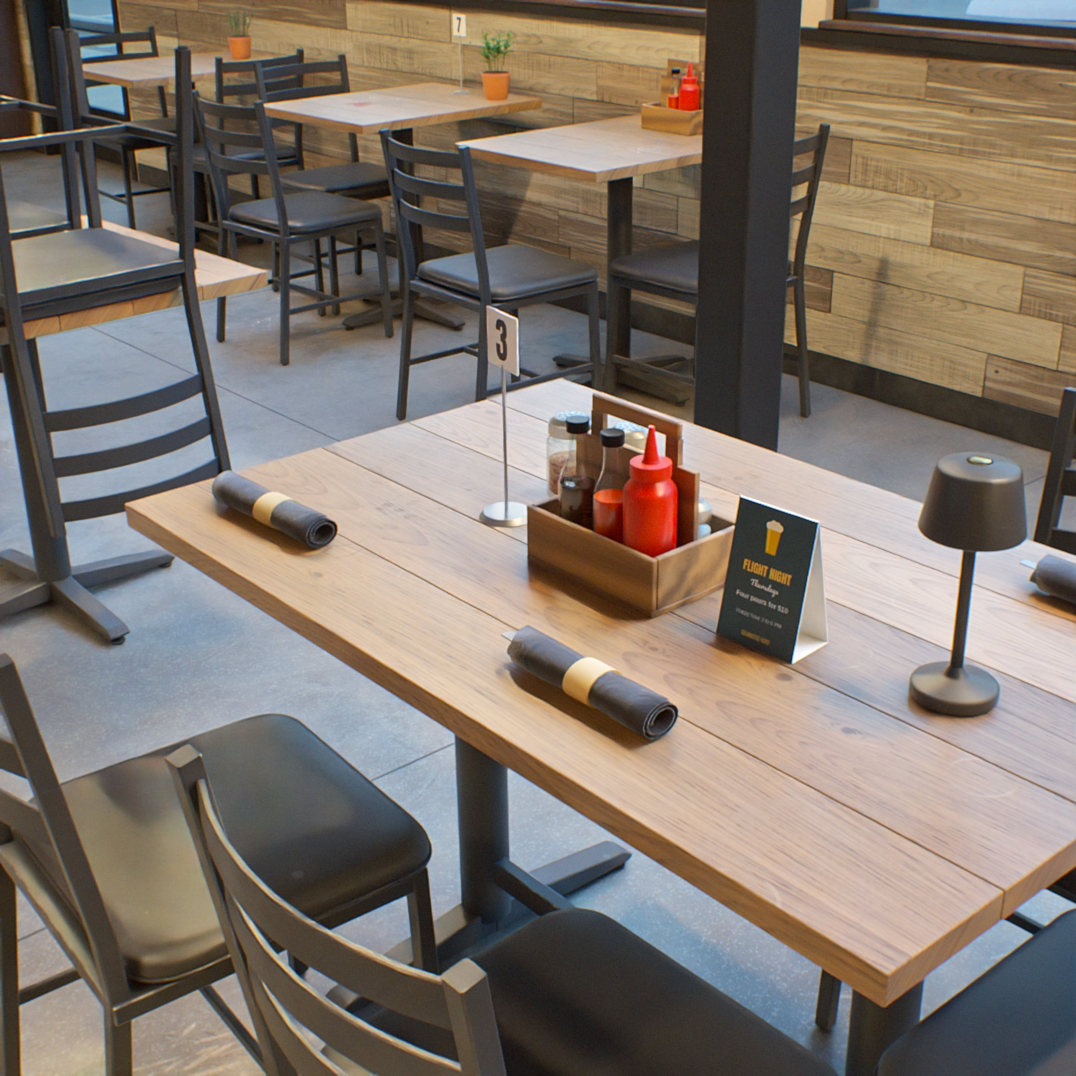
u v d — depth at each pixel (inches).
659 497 64.03
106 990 62.31
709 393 119.42
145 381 190.37
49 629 129.05
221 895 51.24
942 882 48.16
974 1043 57.59
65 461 109.89
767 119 109.51
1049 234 156.37
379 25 232.91
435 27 222.76
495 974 61.55
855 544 71.75
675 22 186.23
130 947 63.74
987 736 56.05
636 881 96.23
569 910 65.47
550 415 88.91
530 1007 59.68
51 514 109.97
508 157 167.48
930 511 55.10
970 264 164.63
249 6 259.45
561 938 63.53
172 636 127.57
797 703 58.42
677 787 53.27
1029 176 156.40
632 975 61.36
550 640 59.99
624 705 56.01
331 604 66.75
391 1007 41.40
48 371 194.68
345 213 195.23
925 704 57.76
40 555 130.72
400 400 174.61
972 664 61.02
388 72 234.71
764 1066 56.66
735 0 106.59
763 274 114.43
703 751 55.39
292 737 78.43
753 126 108.85
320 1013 44.60
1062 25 151.51
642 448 74.04
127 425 175.58
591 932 63.88
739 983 87.41
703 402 120.22
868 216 173.18
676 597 65.62
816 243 179.97
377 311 211.36
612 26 195.66
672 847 50.38
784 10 107.23
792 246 182.90
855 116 170.70
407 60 230.10
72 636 127.83
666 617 65.16
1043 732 56.25
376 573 69.58
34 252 116.27
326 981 88.06
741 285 113.70
